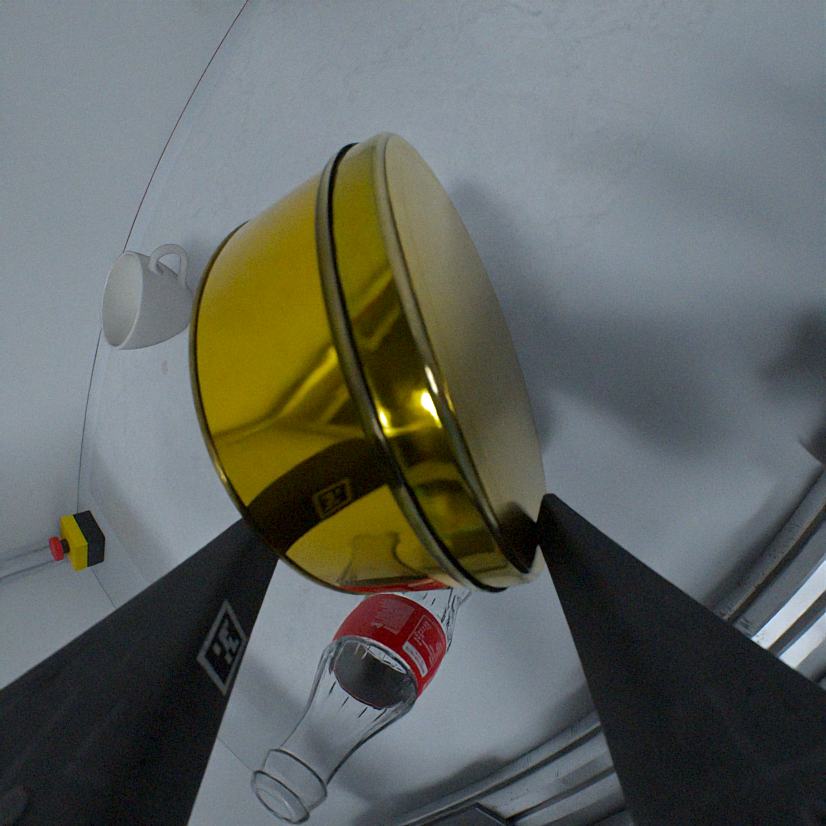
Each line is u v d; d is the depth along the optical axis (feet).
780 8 0.364
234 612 0.220
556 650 0.662
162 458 1.140
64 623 1.294
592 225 0.588
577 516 0.286
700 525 0.543
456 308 0.263
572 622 0.234
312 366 0.204
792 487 0.465
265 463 0.235
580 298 0.615
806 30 0.353
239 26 0.932
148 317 0.816
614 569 0.219
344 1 0.750
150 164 1.098
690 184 0.504
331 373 0.200
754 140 0.437
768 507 0.485
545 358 0.649
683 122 0.489
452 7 0.634
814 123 0.382
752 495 0.499
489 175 0.655
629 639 0.165
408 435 0.188
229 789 1.090
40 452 1.293
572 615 0.236
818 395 0.438
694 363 0.538
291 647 0.963
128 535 1.335
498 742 0.723
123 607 0.181
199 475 1.052
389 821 0.886
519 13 0.577
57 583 1.434
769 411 0.482
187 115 1.046
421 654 0.424
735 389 0.508
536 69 0.585
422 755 0.818
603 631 0.188
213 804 1.002
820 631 0.349
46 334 1.101
